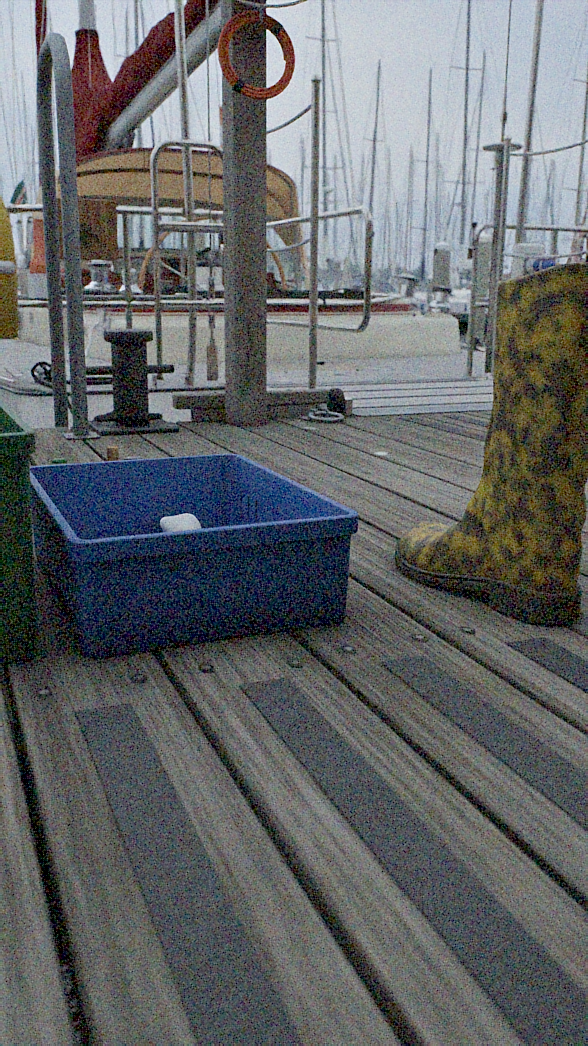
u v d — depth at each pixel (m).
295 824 0.599
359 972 0.488
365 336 4.871
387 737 0.718
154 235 3.146
